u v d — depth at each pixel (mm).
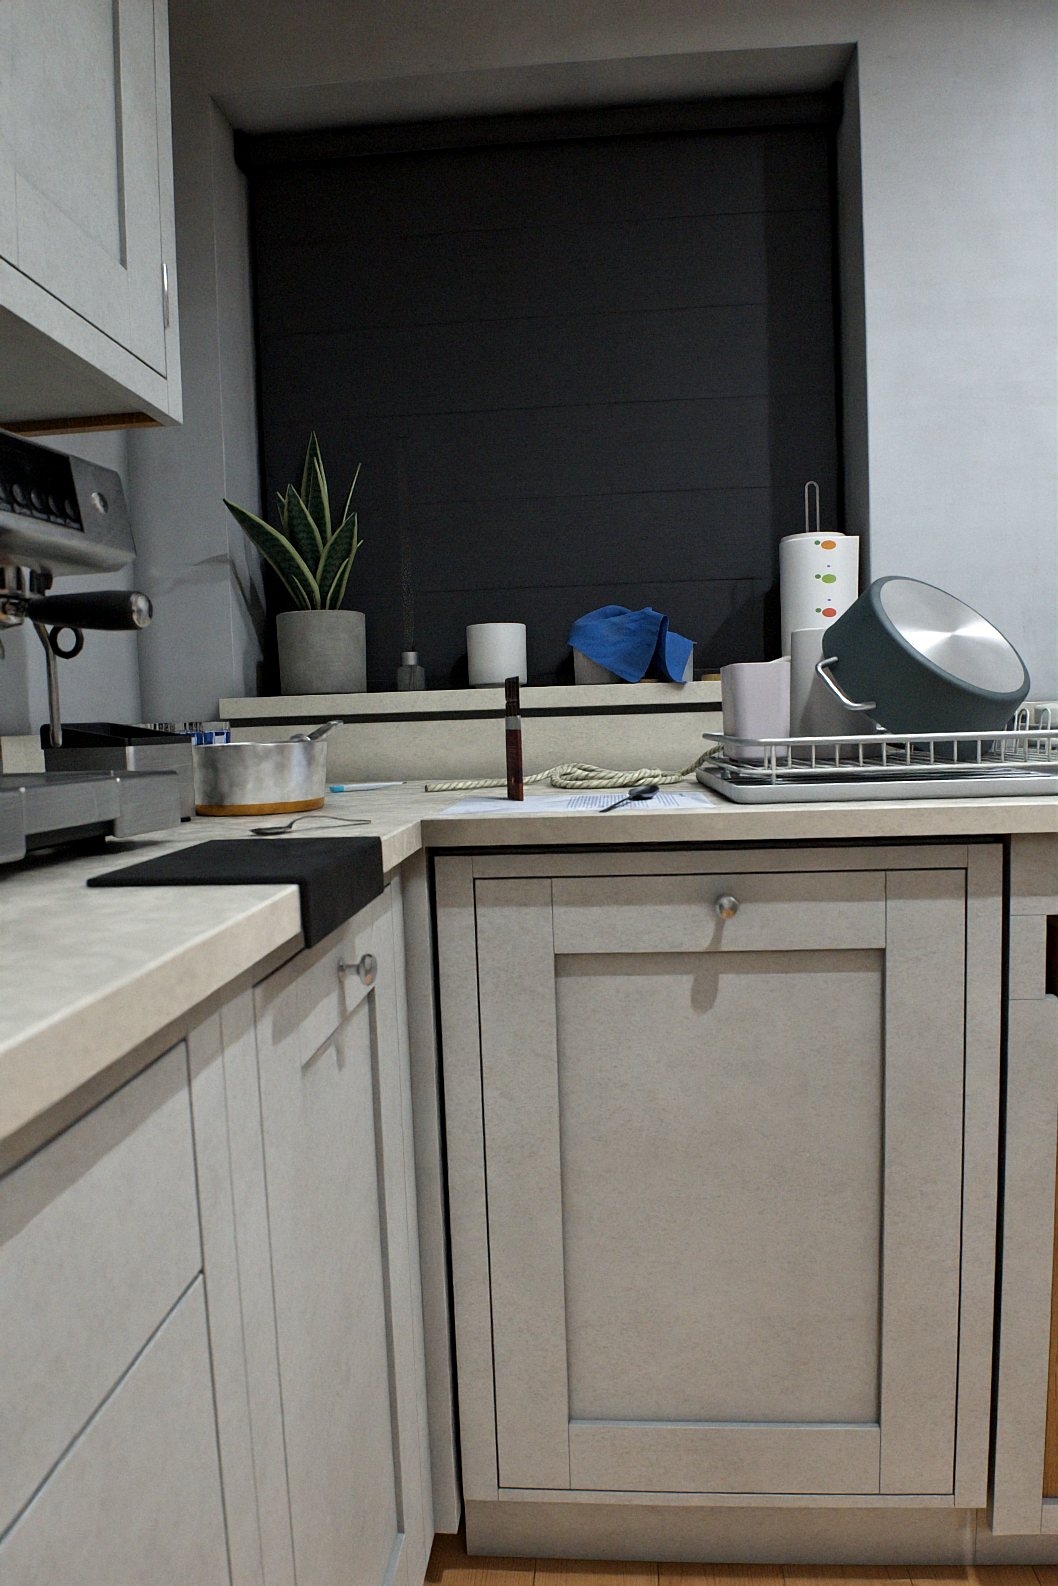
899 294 1601
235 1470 567
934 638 1161
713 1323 1106
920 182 1584
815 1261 1091
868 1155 1077
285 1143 676
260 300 1833
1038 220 1574
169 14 1656
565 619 1840
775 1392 1107
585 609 1835
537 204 1779
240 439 1788
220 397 1704
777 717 1211
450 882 1079
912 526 1630
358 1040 904
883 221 1594
